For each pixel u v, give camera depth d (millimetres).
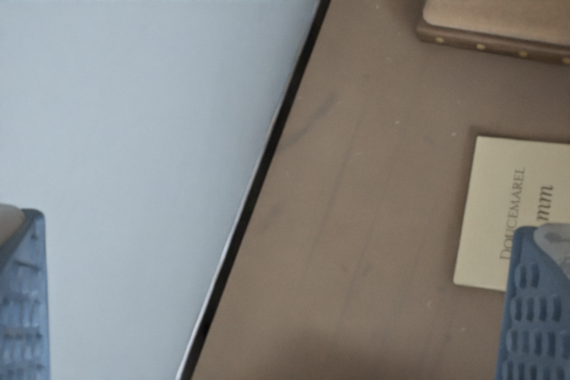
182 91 427
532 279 115
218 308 501
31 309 116
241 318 496
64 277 379
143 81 396
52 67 340
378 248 489
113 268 411
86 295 396
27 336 117
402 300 478
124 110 389
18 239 114
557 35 475
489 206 477
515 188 476
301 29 529
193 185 458
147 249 433
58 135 353
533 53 489
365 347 475
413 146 501
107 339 420
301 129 520
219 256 504
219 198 487
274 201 511
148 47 393
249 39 475
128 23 376
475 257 471
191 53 426
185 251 468
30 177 344
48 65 338
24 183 342
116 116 384
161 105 414
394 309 477
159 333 464
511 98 495
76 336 397
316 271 493
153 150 417
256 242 506
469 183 487
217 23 441
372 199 498
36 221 120
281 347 486
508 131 491
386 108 511
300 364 481
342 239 495
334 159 510
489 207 476
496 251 469
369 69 520
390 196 496
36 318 120
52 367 387
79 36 350
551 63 494
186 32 418
